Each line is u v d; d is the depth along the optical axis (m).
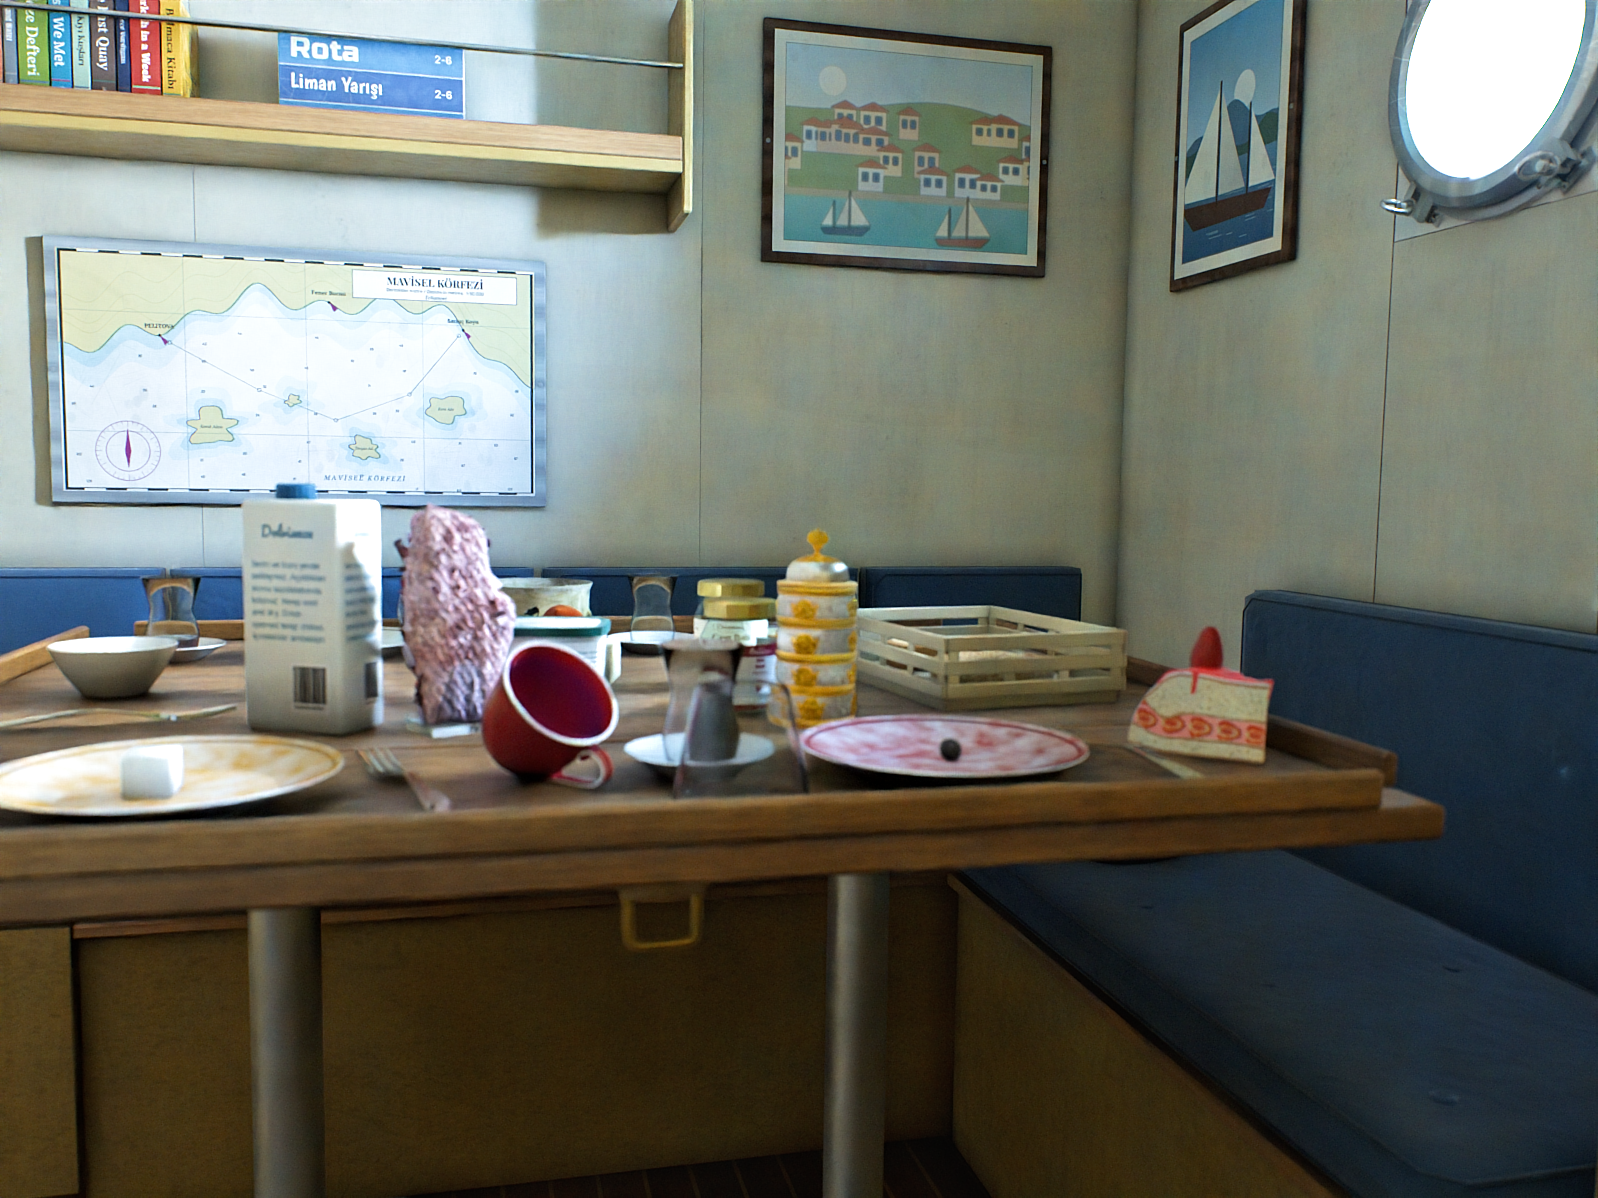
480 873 0.719
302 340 2.045
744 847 0.756
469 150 1.930
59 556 2.003
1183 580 2.207
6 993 1.563
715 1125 1.814
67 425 1.977
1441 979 1.285
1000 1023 1.703
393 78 1.917
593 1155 1.776
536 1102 1.750
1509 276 1.505
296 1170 1.366
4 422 1.968
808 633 1.090
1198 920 1.451
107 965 1.605
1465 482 1.574
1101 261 2.369
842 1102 1.514
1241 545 2.038
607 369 2.175
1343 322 1.794
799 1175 1.787
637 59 1.978
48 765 0.851
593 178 2.055
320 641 1.032
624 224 2.160
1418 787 1.534
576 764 0.950
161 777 0.813
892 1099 1.875
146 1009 1.620
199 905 0.686
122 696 1.200
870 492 2.305
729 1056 1.810
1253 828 0.835
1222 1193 1.193
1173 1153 1.278
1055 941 1.502
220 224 2.014
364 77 1.907
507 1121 1.743
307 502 1.027
